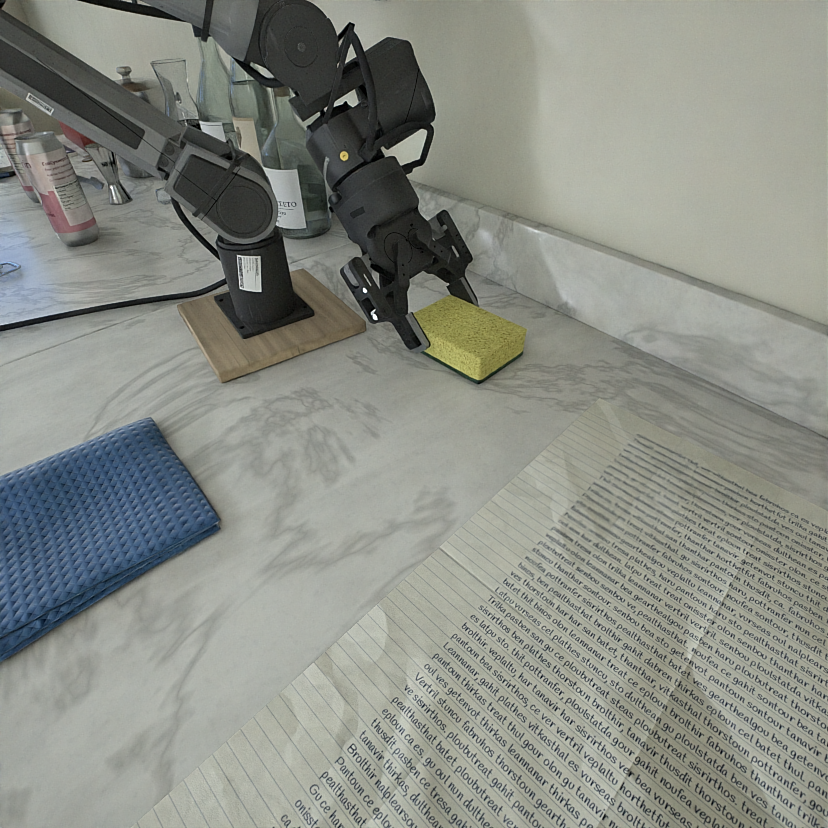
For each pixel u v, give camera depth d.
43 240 0.734
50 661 0.267
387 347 0.493
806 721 0.237
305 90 0.379
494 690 0.253
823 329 0.359
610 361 0.468
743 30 0.324
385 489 0.356
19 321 0.536
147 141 0.374
